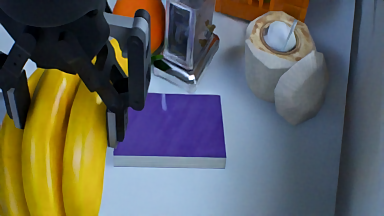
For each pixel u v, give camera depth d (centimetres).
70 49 35.2
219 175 80.1
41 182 40.1
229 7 100.8
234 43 98.3
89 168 39.6
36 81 46.4
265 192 79.1
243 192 78.7
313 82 82.7
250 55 85.6
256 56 84.3
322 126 88.0
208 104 85.5
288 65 83.4
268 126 86.9
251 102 89.8
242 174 80.6
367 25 99.6
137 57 35.7
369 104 80.6
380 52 80.9
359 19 112.5
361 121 84.2
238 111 88.3
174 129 81.7
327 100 91.8
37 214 40.2
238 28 101.0
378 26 87.6
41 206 40.0
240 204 77.4
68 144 40.1
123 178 78.1
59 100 42.6
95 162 39.9
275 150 84.0
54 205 40.3
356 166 80.1
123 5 85.7
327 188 80.6
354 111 93.0
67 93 43.5
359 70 97.4
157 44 87.8
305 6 96.7
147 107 83.8
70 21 32.6
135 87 37.5
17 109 41.2
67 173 39.7
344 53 99.6
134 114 82.7
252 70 87.0
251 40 85.4
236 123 86.6
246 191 78.8
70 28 35.3
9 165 42.7
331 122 88.8
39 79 46.6
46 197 40.1
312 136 86.5
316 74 82.5
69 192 39.5
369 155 72.6
